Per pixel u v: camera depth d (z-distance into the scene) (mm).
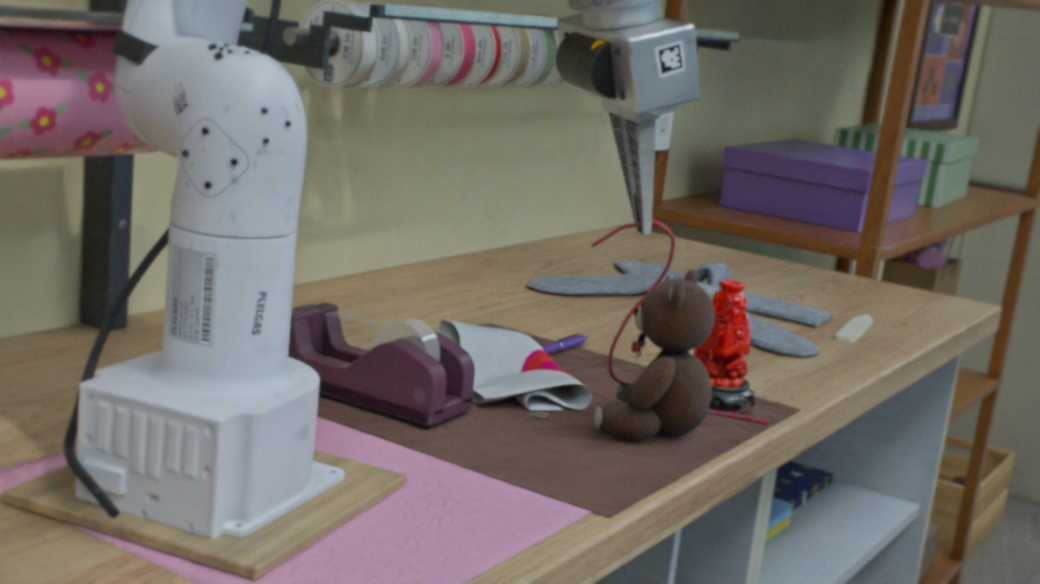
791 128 2682
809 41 2657
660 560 1157
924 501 1908
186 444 797
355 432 1041
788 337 1478
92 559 782
